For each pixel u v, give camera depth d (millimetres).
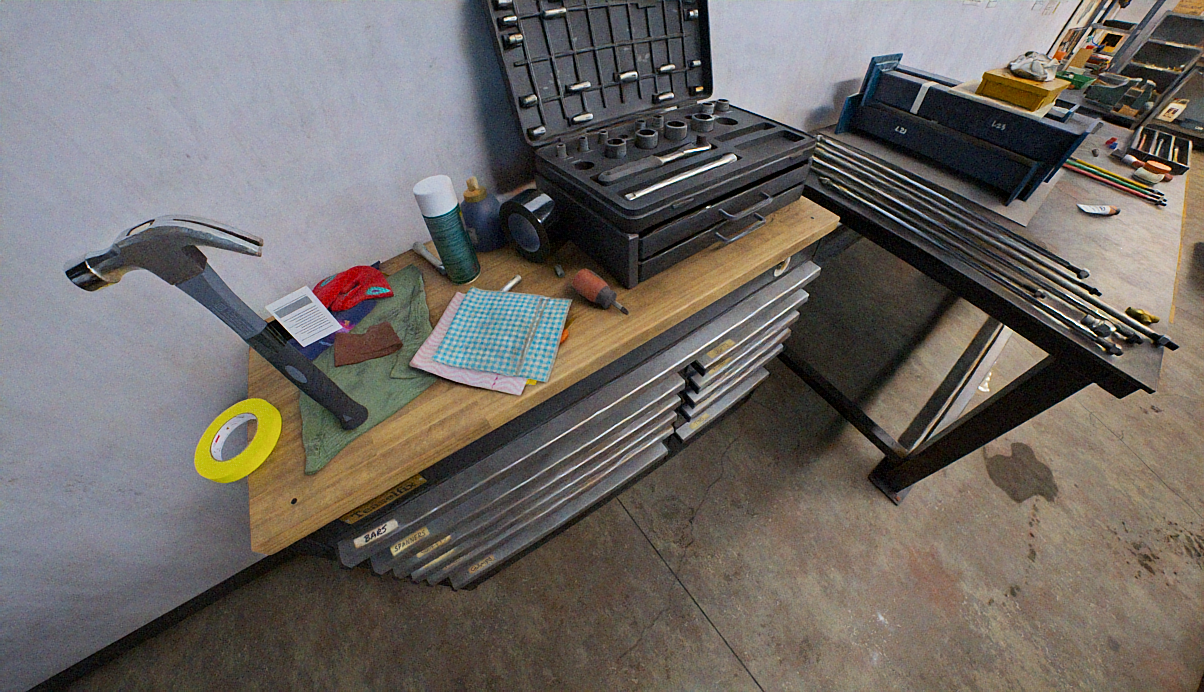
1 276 386
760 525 1243
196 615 1052
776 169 653
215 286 275
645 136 633
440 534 572
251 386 530
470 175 648
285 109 492
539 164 655
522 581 1163
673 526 1265
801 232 719
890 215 857
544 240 612
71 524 638
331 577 1156
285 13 421
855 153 1091
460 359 531
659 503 1321
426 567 653
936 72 1667
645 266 597
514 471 568
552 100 666
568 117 699
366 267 625
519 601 1122
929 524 1178
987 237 791
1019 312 664
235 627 1037
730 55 910
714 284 627
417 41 538
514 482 625
